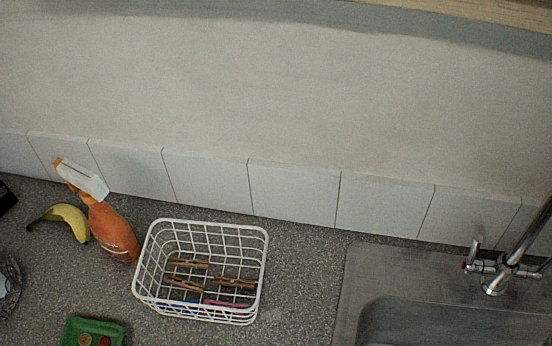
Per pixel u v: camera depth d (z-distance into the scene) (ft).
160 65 2.104
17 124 2.744
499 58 1.647
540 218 1.861
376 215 2.564
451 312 2.450
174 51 2.019
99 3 1.876
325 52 1.850
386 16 1.648
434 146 2.112
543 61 1.591
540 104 1.752
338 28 1.744
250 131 2.328
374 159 2.281
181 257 2.688
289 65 1.946
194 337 2.379
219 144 2.461
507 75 1.696
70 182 2.229
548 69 1.611
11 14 2.009
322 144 2.284
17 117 2.683
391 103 1.977
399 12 1.619
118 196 2.992
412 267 2.546
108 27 1.978
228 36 1.893
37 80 2.365
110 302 2.523
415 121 2.022
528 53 1.586
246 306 2.452
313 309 2.444
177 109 2.318
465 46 1.653
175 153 2.545
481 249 2.586
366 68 1.864
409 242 2.657
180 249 2.691
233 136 2.386
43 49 2.165
